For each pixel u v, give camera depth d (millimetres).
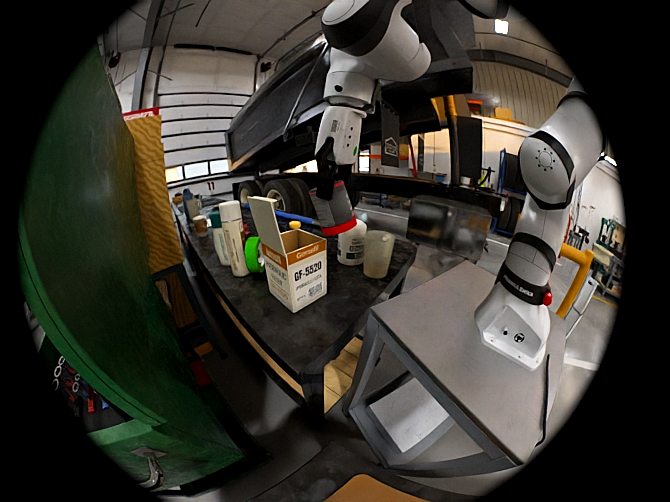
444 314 317
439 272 2082
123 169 281
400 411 511
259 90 2781
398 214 4860
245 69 4536
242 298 447
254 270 528
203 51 3019
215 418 320
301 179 3784
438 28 642
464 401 137
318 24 3115
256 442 436
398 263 607
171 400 184
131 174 382
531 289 159
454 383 172
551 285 1240
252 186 3967
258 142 3258
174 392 222
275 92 2547
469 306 322
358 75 202
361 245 581
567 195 74
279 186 3123
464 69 784
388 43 113
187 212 1357
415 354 243
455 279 428
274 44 3763
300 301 410
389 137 1823
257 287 495
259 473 341
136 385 89
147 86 2360
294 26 3013
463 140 1921
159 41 1538
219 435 239
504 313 202
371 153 8130
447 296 368
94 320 73
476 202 1662
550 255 127
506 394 109
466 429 110
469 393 145
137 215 446
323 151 253
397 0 53
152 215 573
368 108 263
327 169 276
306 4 2076
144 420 68
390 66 157
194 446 119
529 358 133
